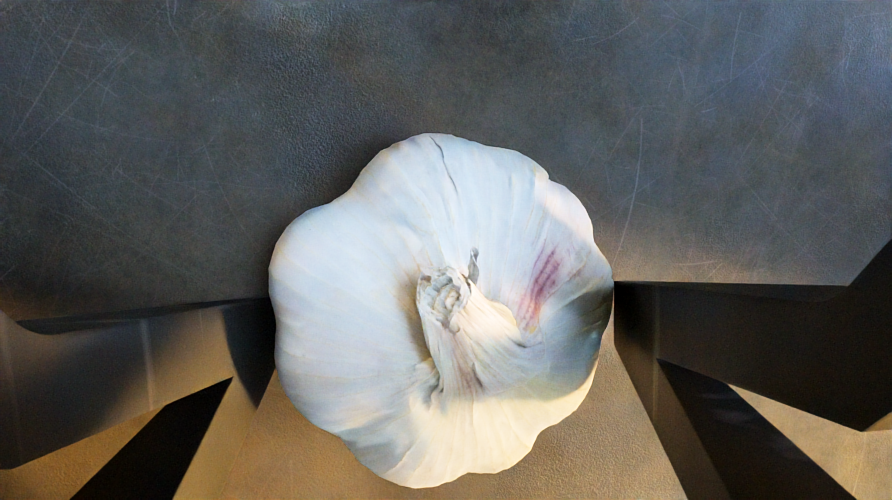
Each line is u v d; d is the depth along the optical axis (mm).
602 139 140
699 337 86
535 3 132
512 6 131
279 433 133
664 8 138
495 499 147
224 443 97
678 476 95
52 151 115
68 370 65
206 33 118
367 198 103
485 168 102
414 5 126
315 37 123
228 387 98
